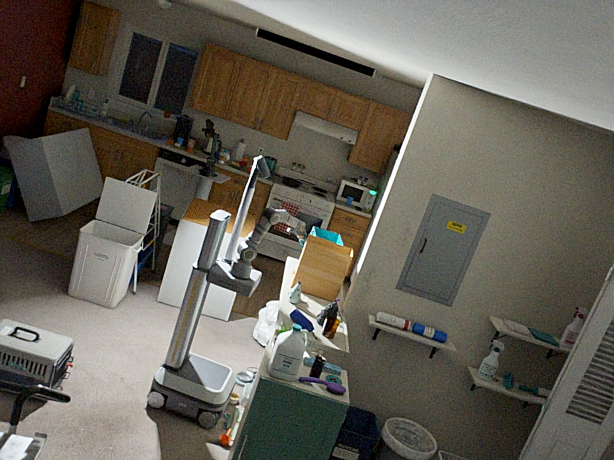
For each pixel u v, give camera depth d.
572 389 3.192
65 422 3.363
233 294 5.166
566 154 3.429
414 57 2.711
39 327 4.177
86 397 3.630
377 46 2.833
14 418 1.874
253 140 7.446
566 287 3.629
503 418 3.863
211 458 3.486
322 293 3.849
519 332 3.530
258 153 7.480
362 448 3.558
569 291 3.635
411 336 3.596
